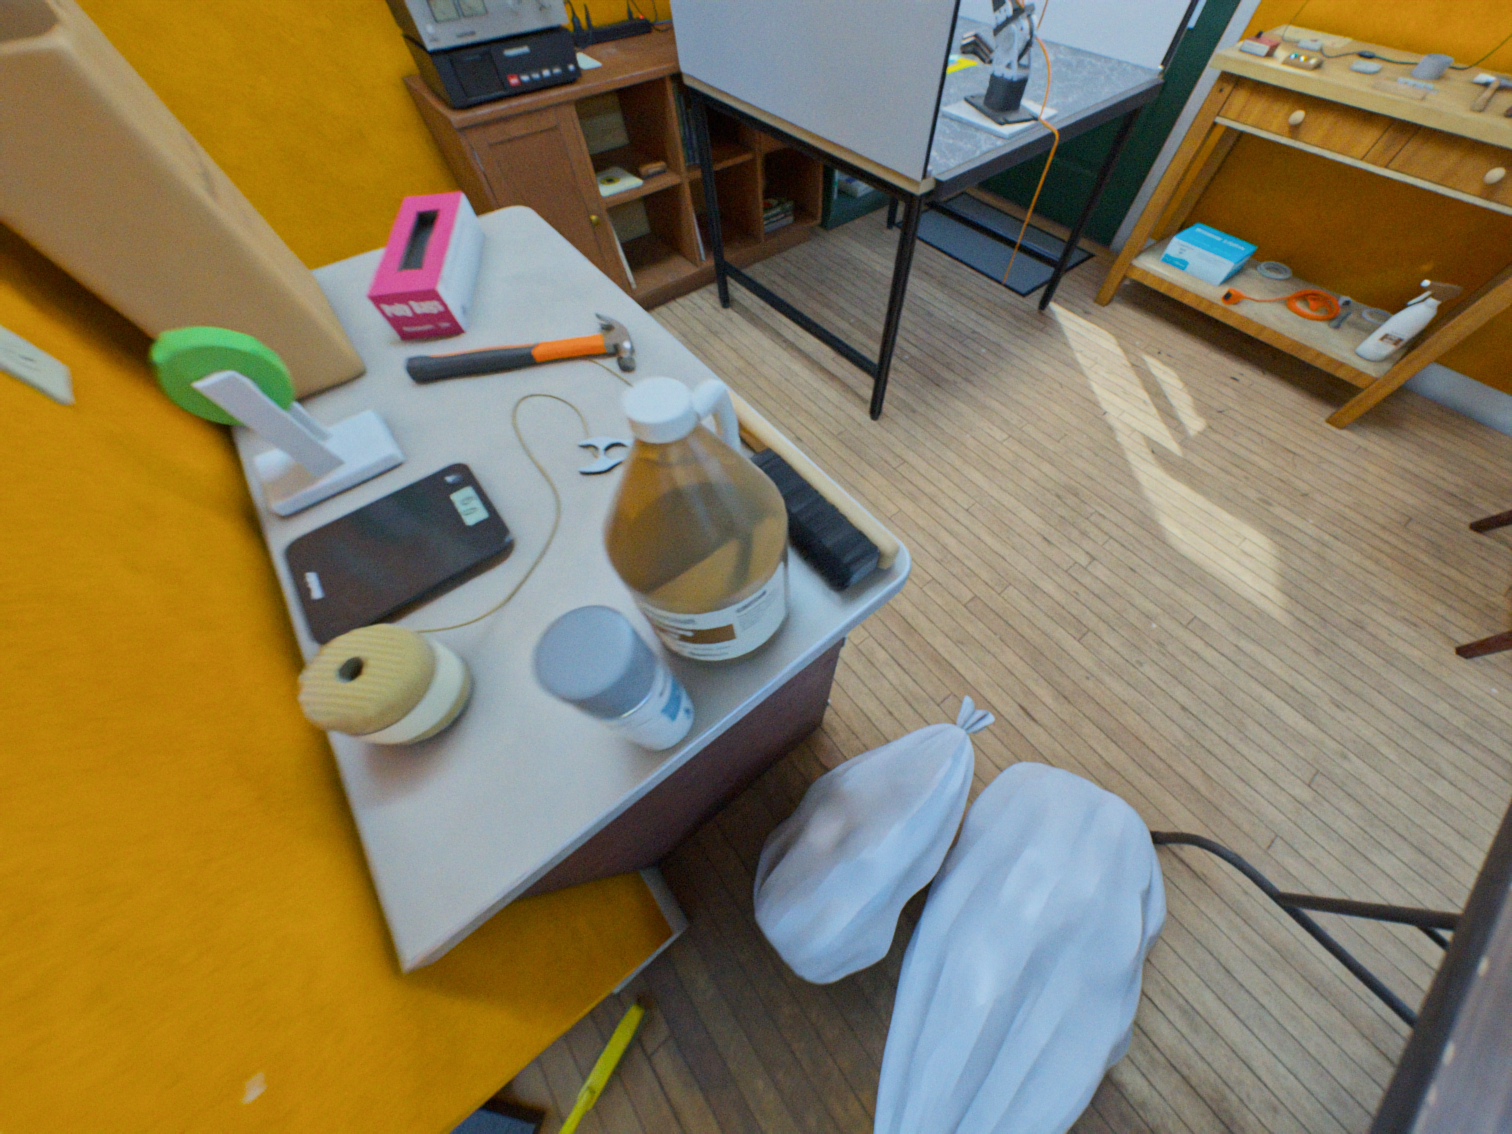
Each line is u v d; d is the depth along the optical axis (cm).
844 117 123.2
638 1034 99.8
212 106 140.8
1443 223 171.9
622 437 67.1
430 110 154.2
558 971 57.3
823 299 231.5
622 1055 96.6
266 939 31.9
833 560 52.0
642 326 79.8
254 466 64.3
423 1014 38.4
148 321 56.6
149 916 27.4
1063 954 80.3
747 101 143.9
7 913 22.9
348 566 54.5
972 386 200.3
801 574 56.1
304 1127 27.5
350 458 62.2
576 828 42.9
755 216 229.2
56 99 44.5
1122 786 123.6
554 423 68.5
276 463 61.7
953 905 92.5
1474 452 182.0
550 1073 96.8
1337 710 133.4
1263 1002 102.4
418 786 44.7
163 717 35.2
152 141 49.2
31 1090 20.4
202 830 32.7
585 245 187.9
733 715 48.3
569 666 29.9
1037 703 134.2
